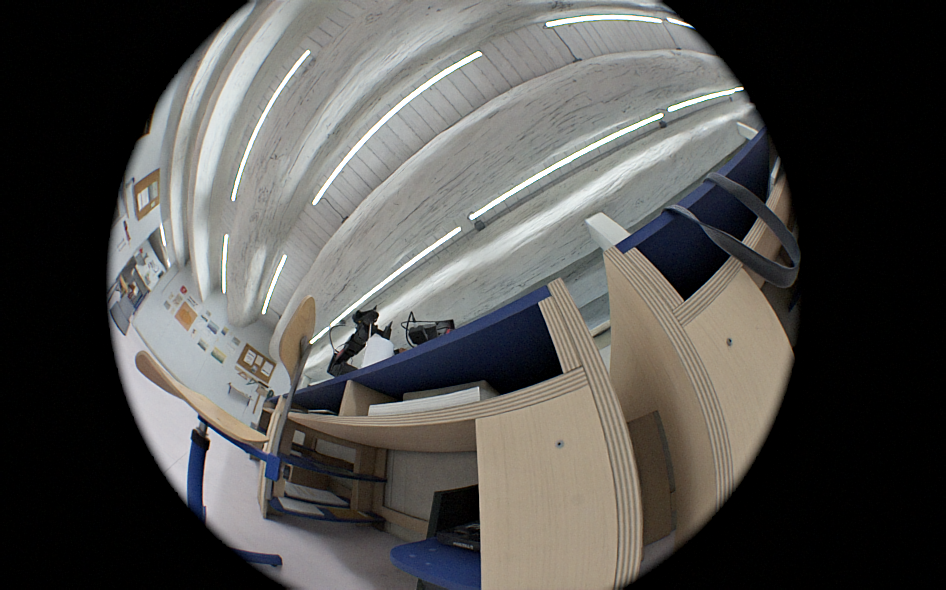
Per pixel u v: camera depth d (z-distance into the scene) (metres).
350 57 0.571
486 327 0.236
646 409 0.164
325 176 1.517
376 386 0.378
